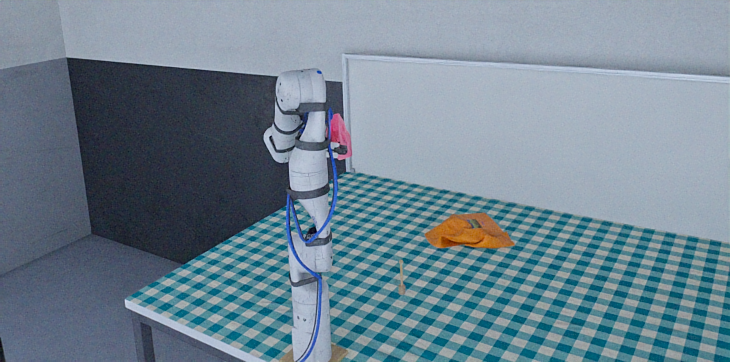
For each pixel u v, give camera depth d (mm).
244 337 1722
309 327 1547
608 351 1574
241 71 3309
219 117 3484
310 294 1527
